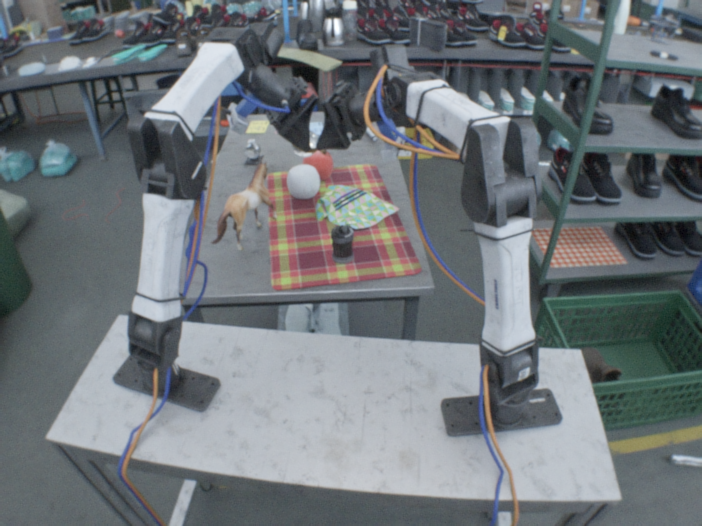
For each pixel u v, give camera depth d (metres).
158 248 0.695
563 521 0.742
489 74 3.043
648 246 1.936
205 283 0.792
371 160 1.502
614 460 1.440
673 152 1.536
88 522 1.272
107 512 1.305
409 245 1.141
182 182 0.667
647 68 1.339
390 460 0.696
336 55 2.663
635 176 1.891
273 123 0.868
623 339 1.813
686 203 1.791
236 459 0.695
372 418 0.755
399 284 1.034
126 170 3.091
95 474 0.788
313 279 1.045
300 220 1.228
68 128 3.779
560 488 0.647
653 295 1.657
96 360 0.842
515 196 0.588
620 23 2.990
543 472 0.670
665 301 1.682
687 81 3.010
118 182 2.959
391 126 0.682
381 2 3.246
